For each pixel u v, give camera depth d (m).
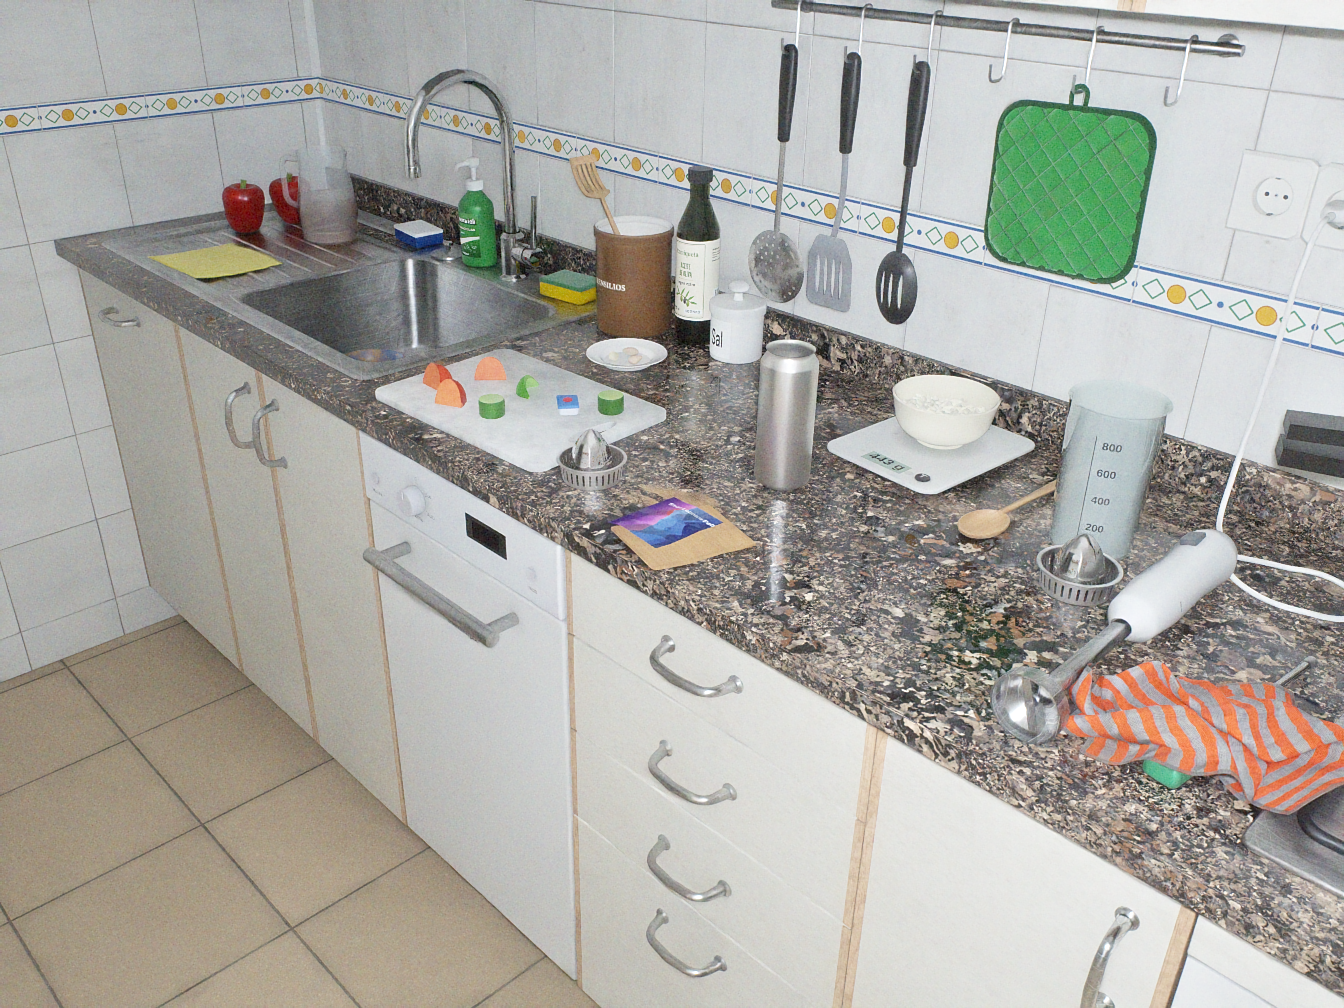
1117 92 1.301
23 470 2.373
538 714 1.531
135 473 2.461
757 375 1.693
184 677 2.522
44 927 1.920
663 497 1.353
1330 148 1.167
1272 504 1.311
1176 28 1.235
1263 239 1.240
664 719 1.326
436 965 1.864
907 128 1.435
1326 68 1.147
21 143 2.163
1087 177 1.294
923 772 1.054
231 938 1.905
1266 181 1.218
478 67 2.107
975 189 1.466
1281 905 0.822
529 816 1.644
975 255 1.495
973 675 1.057
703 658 1.237
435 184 2.324
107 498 2.516
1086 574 1.157
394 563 1.589
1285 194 1.209
